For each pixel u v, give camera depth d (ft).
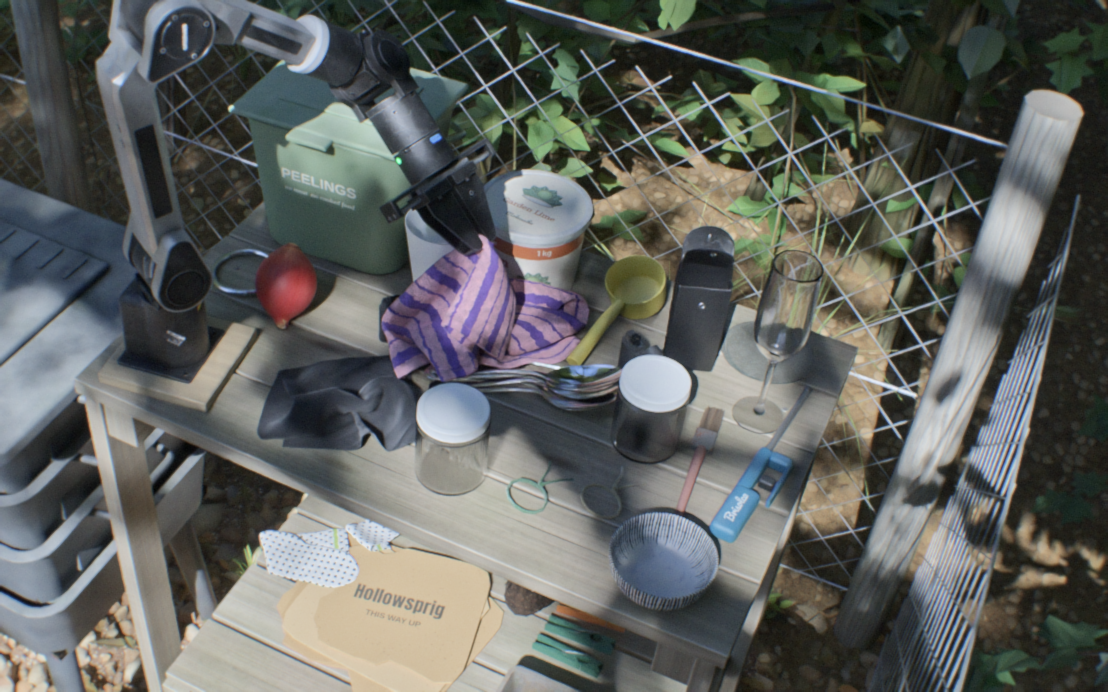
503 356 4.821
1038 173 5.137
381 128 4.489
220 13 3.905
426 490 4.421
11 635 5.628
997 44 6.097
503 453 4.582
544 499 4.425
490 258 4.601
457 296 4.571
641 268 5.214
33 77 7.257
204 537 7.477
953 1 6.151
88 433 5.166
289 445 4.507
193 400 4.565
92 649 6.904
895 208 9.303
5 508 4.936
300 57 4.211
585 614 6.331
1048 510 6.820
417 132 4.473
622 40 7.315
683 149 9.977
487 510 4.380
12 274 5.230
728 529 4.325
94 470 5.376
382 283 5.198
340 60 4.290
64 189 7.793
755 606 6.027
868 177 9.442
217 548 7.449
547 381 4.742
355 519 6.699
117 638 6.940
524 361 4.805
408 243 4.927
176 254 4.281
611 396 4.712
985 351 5.758
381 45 4.422
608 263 5.413
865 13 9.052
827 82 8.687
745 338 5.097
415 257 4.920
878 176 9.347
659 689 6.104
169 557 7.383
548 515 4.388
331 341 4.924
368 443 4.555
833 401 4.926
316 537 6.569
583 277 5.331
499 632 6.265
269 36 4.088
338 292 5.129
